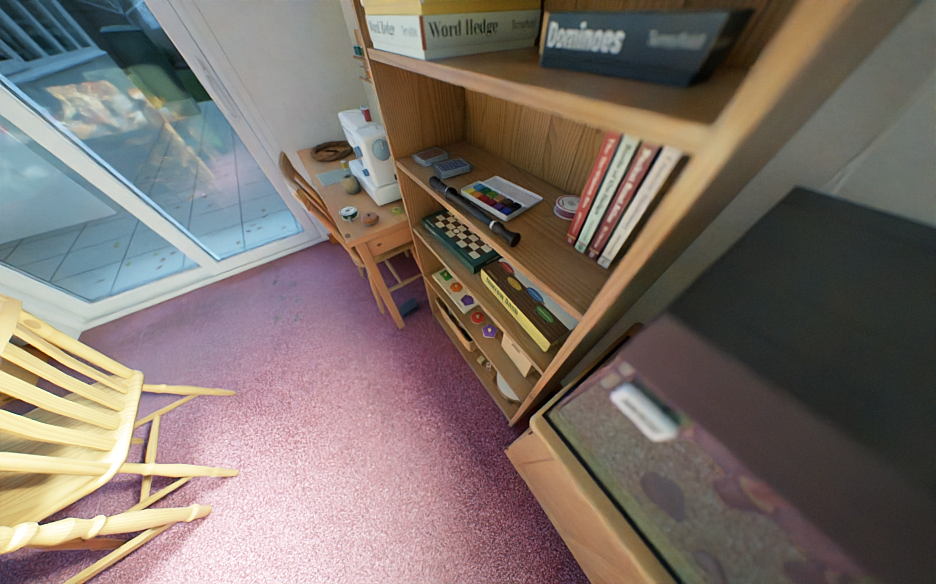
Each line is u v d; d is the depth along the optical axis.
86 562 0.881
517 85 0.271
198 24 1.047
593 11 0.274
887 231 0.216
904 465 0.110
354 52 1.383
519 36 0.455
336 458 1.066
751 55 0.290
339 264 1.877
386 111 0.648
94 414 0.712
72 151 1.117
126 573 0.861
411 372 1.309
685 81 0.232
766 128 0.172
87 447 0.678
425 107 0.698
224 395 1.254
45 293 1.383
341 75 1.414
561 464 0.420
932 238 0.208
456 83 0.353
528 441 0.606
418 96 0.669
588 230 0.414
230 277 1.813
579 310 0.365
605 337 0.758
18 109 0.986
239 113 1.339
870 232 0.216
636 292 0.413
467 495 0.975
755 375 0.138
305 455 1.076
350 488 0.998
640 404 0.218
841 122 0.278
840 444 0.121
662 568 0.339
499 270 0.698
